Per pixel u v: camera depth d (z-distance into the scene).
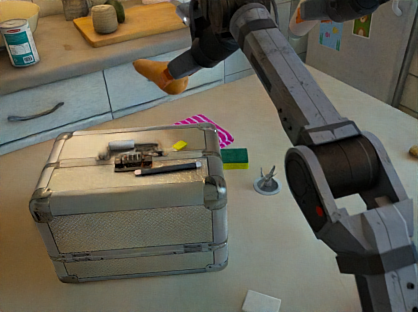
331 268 0.738
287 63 0.450
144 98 1.320
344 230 0.341
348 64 1.934
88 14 1.478
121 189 0.636
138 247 0.690
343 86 1.304
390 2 1.631
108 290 0.720
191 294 0.706
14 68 1.109
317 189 0.359
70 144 0.746
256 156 1.021
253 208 0.871
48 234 0.656
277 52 0.462
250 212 0.862
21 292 0.724
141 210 0.638
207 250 0.705
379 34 1.726
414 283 0.338
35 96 1.135
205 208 0.645
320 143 0.382
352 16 0.646
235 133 1.110
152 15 1.366
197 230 0.674
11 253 0.798
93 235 0.666
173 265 0.725
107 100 1.255
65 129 1.232
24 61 1.108
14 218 0.877
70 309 0.692
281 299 0.691
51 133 1.216
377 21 1.714
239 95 1.284
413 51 1.723
